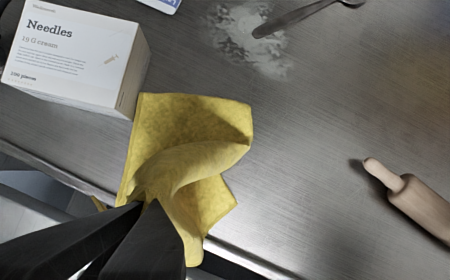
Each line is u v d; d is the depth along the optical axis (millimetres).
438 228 332
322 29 377
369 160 340
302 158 361
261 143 359
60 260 79
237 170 354
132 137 343
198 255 261
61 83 272
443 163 375
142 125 344
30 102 341
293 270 349
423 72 384
